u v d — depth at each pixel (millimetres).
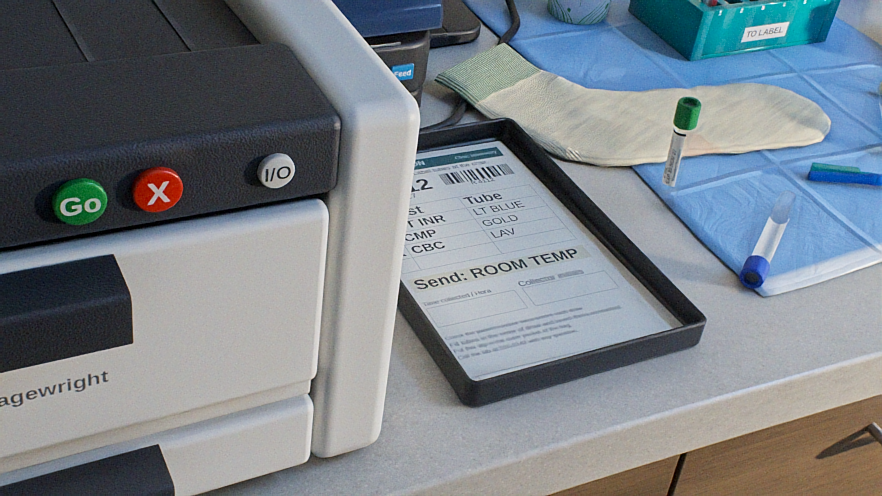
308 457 565
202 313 479
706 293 737
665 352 680
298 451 558
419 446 604
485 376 644
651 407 648
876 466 853
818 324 726
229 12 556
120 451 510
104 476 495
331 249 501
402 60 820
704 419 665
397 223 505
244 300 485
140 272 453
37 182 417
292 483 575
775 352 699
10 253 433
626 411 643
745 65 994
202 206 455
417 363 654
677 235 785
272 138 451
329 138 463
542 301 702
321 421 562
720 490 774
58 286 424
